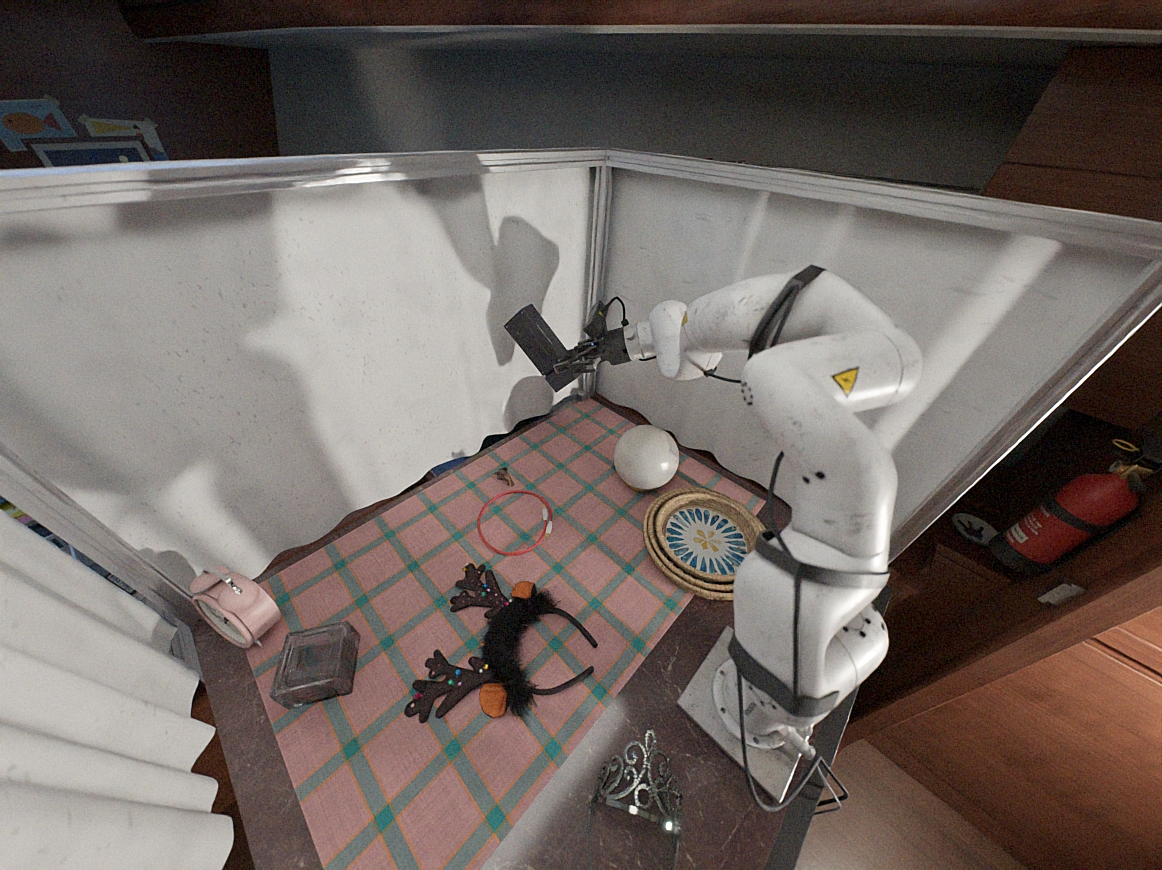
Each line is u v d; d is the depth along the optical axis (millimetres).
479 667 633
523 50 1382
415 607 717
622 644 683
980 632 880
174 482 584
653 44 1053
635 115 1342
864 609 417
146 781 420
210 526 647
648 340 765
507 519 879
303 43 1499
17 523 463
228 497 667
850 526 346
